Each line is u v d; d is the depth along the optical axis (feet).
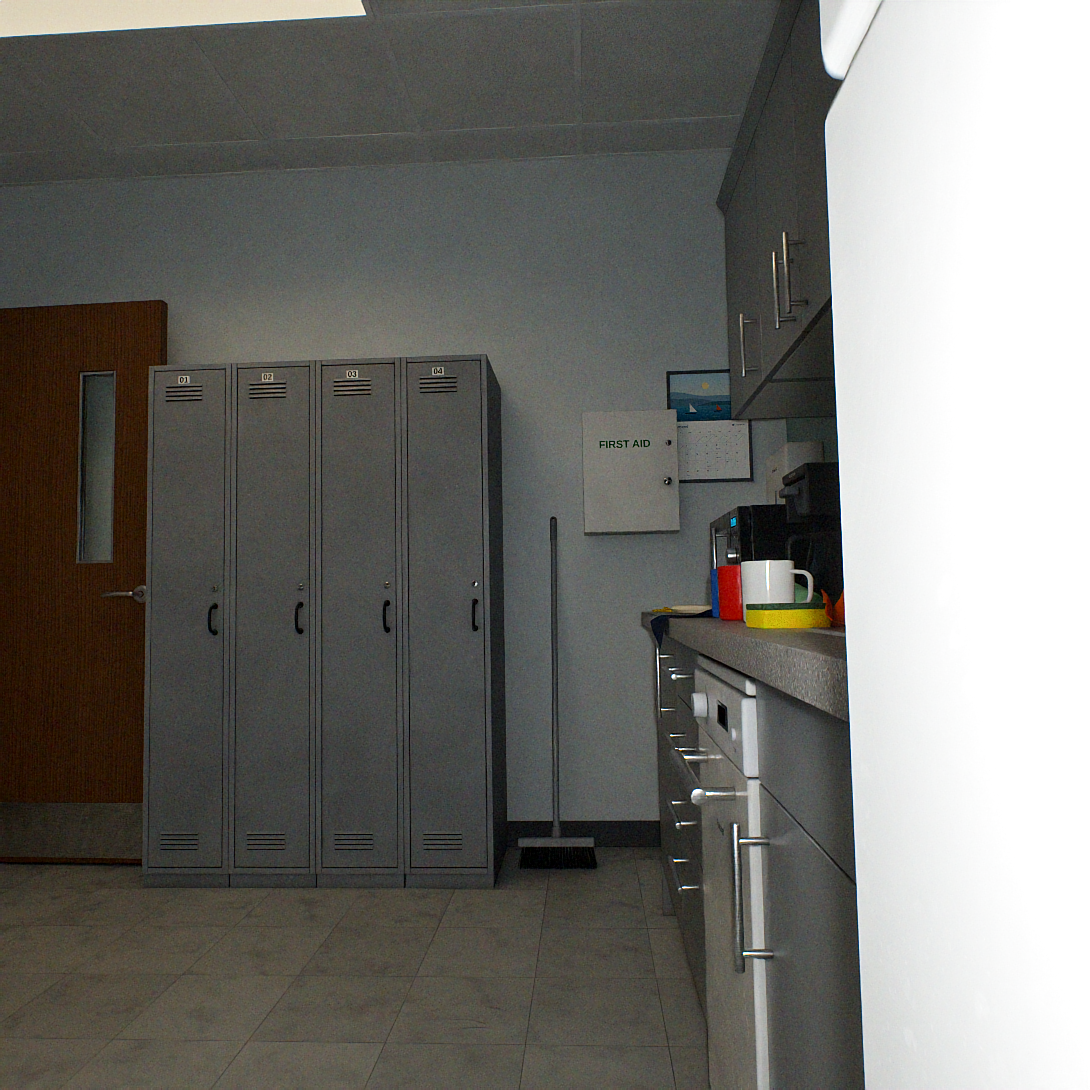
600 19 8.107
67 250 10.979
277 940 7.442
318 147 10.292
